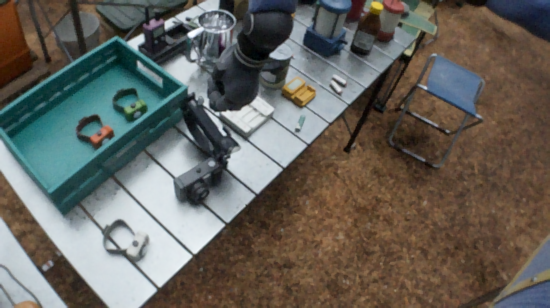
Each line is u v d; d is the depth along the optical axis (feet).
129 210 2.670
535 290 1.118
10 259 3.012
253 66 2.107
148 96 3.255
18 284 2.904
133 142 2.796
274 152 3.169
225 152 2.831
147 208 2.705
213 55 3.502
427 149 6.615
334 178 5.952
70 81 3.043
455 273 5.286
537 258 1.399
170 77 3.031
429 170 6.345
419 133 6.808
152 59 3.435
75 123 2.973
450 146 6.202
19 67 4.472
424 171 6.314
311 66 3.853
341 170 6.060
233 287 4.740
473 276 5.290
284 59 3.303
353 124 6.666
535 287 1.135
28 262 3.038
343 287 4.954
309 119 3.436
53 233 2.457
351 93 3.718
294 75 3.736
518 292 1.218
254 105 3.328
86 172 2.512
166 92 3.203
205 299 4.590
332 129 6.522
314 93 3.579
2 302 2.776
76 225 2.527
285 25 1.869
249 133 3.203
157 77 3.452
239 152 3.115
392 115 6.956
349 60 4.010
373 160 6.276
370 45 4.020
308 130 3.360
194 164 2.983
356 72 3.914
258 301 4.683
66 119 2.980
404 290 5.036
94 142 2.781
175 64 3.582
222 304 4.589
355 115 6.799
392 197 5.911
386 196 5.905
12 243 3.101
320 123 3.429
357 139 6.483
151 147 3.009
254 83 2.182
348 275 5.064
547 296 1.028
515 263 5.513
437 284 5.142
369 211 5.702
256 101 3.353
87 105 3.097
